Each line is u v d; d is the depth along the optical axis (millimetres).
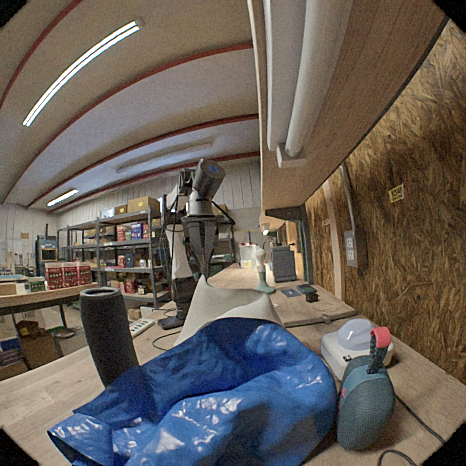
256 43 108
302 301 605
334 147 311
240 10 736
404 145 210
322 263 839
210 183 326
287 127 218
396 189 267
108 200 4713
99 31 595
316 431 77
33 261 3929
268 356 178
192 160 3677
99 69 1046
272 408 97
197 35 997
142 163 3282
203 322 311
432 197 166
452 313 101
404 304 239
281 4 51
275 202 781
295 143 211
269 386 135
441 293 138
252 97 1988
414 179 206
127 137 2452
